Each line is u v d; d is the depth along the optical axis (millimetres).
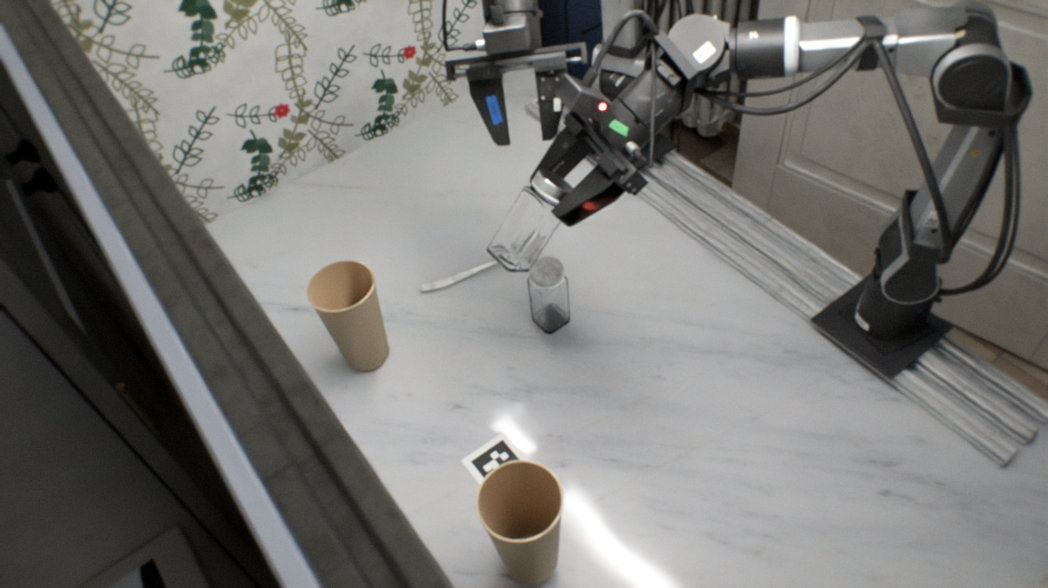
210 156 1266
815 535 893
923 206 877
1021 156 1564
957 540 876
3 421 589
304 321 1172
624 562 891
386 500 156
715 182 1269
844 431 977
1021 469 925
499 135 836
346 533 157
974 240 1759
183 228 215
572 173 1343
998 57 699
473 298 1174
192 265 212
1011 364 1852
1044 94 1463
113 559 748
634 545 903
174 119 1194
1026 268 1703
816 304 1112
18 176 921
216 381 180
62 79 281
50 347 580
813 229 2055
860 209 1910
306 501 158
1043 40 1409
